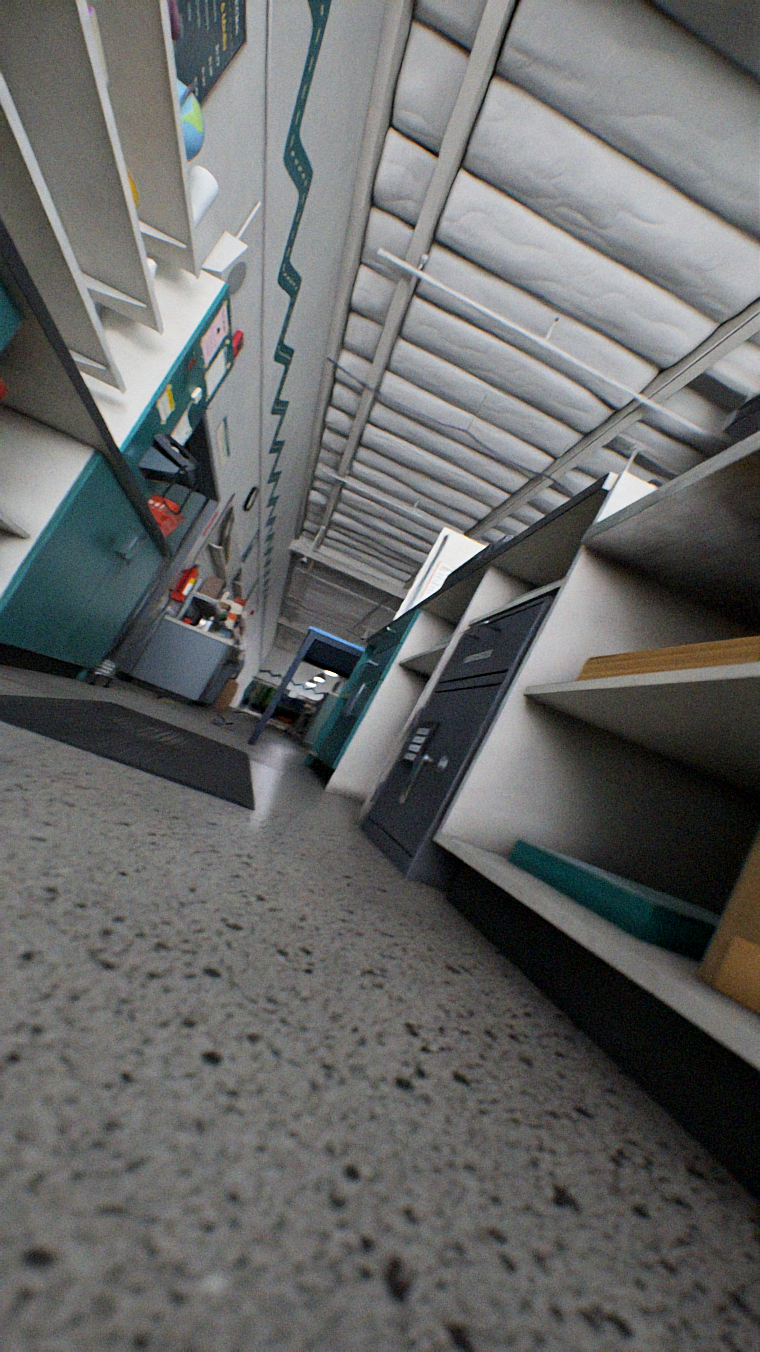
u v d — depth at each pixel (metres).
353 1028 0.342
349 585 15.647
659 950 0.502
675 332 4.293
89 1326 0.139
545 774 0.894
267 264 3.281
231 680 11.420
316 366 5.845
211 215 2.441
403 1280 0.186
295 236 3.450
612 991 0.489
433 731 1.139
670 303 4.125
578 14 2.787
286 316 4.092
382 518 10.190
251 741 2.952
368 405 6.478
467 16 2.964
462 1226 0.219
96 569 2.111
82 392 1.375
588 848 0.905
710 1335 0.213
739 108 2.909
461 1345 0.171
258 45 2.122
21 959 0.281
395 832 1.058
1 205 1.287
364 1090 0.283
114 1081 0.224
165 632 5.317
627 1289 0.219
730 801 0.960
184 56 1.790
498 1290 0.196
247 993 0.335
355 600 17.253
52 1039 0.233
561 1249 0.227
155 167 1.640
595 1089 0.389
